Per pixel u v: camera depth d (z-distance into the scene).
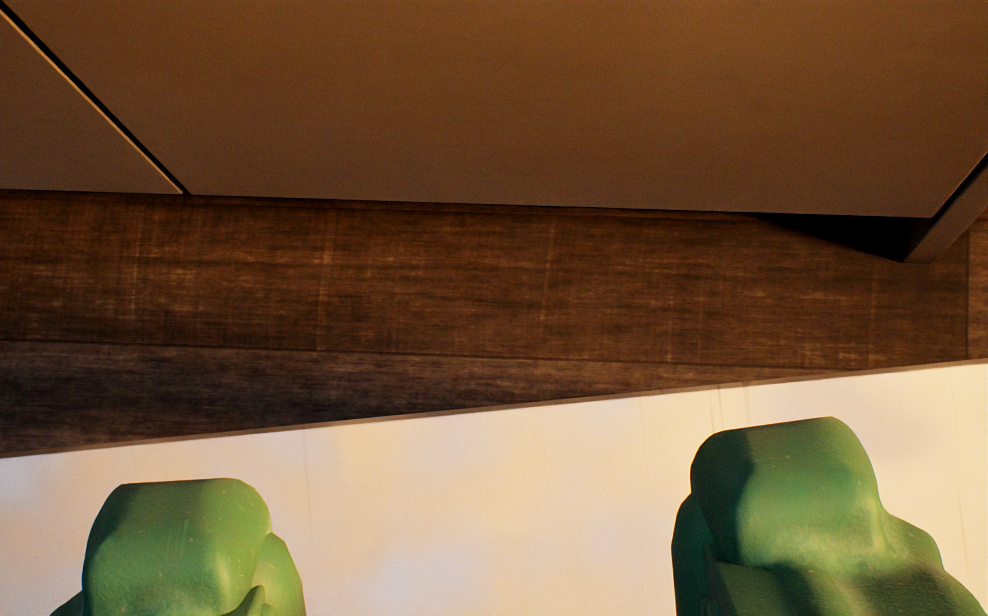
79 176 1.149
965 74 0.859
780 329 1.315
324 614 0.575
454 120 0.978
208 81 0.924
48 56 0.897
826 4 0.769
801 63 0.852
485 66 0.878
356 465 0.580
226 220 1.342
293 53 0.870
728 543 0.192
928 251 1.270
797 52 0.836
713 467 0.197
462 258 1.331
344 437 0.581
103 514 0.199
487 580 0.574
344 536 0.578
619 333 1.320
